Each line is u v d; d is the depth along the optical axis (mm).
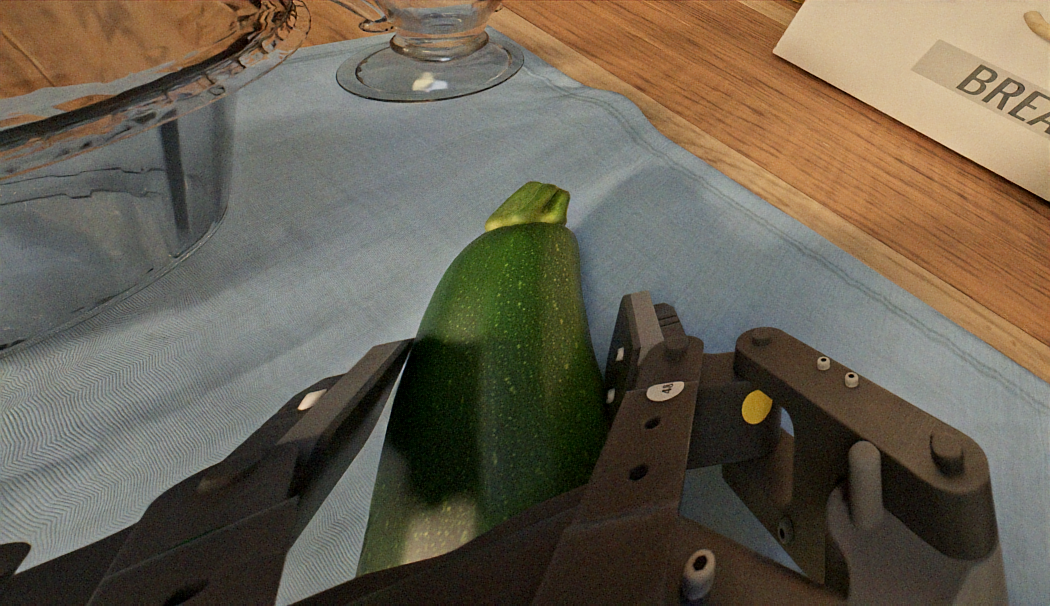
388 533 65
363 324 101
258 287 96
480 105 173
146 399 79
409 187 129
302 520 60
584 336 97
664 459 50
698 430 72
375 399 75
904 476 53
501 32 223
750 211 174
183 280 96
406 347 84
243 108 137
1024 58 232
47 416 73
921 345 147
